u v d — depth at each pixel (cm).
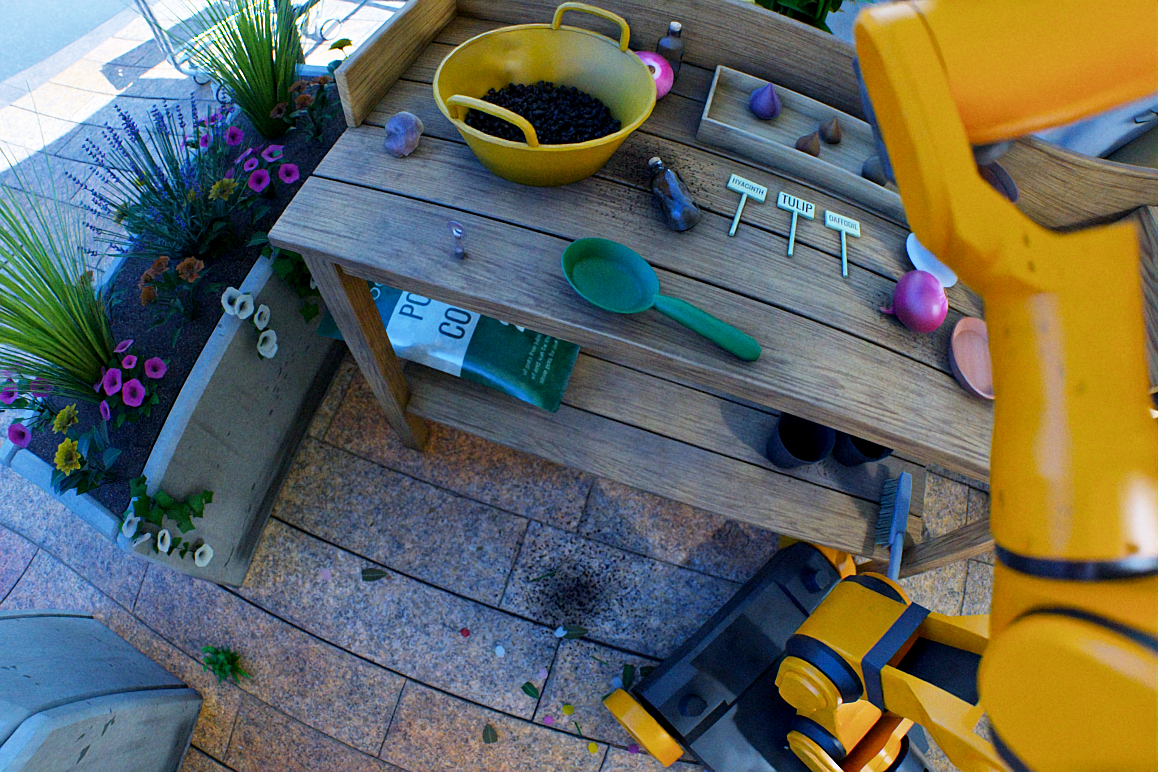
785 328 61.2
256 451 113.0
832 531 107.1
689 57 79.5
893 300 61.5
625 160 70.2
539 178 65.2
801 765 93.4
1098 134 68.9
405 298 112.4
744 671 100.6
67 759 67.3
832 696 61.6
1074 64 14.3
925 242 19.8
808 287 63.8
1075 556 16.0
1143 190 63.5
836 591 71.9
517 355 110.0
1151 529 15.2
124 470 81.6
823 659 63.5
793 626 104.4
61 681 73.2
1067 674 14.4
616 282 61.7
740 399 118.3
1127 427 15.0
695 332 58.7
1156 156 66.2
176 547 87.2
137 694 82.7
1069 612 15.2
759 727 97.5
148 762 85.2
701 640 104.5
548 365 111.1
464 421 113.3
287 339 113.3
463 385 116.5
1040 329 16.2
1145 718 13.2
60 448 66.0
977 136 17.5
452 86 65.4
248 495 113.8
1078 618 14.7
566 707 113.2
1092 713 14.1
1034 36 14.2
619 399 116.9
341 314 80.7
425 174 67.8
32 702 65.9
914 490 111.3
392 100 73.9
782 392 57.9
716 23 72.3
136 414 81.8
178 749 94.7
